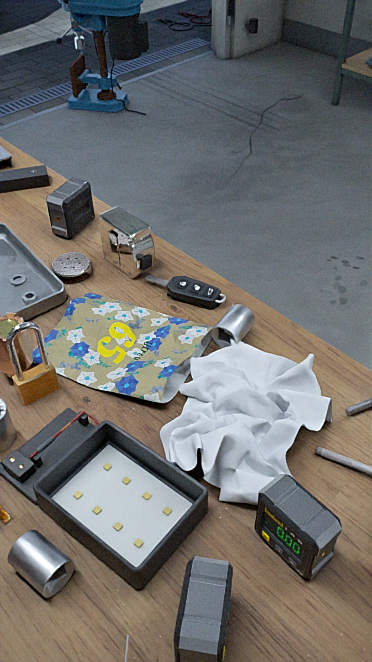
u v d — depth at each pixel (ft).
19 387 1.903
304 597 1.511
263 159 9.164
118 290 2.388
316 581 1.540
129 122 10.154
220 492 1.702
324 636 1.444
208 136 9.741
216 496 1.720
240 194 8.449
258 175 8.821
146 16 14.247
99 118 10.283
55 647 1.435
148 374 1.971
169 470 1.681
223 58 12.177
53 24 13.924
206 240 7.665
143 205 8.281
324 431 1.879
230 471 1.705
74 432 1.858
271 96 10.833
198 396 1.947
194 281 2.347
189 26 13.679
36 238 2.654
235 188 8.567
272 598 1.511
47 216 2.779
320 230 7.787
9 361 1.950
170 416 1.930
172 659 1.413
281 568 1.566
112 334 2.152
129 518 1.643
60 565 1.475
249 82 11.306
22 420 1.928
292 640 1.439
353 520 1.660
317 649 1.424
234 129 9.907
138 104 10.671
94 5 9.297
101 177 8.847
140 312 2.269
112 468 1.759
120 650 1.428
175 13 14.378
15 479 1.740
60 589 1.531
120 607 1.500
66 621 1.478
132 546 1.584
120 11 9.288
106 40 13.091
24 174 2.931
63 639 1.448
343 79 11.342
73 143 9.635
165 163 9.120
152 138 9.719
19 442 1.866
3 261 2.520
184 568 1.570
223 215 8.073
